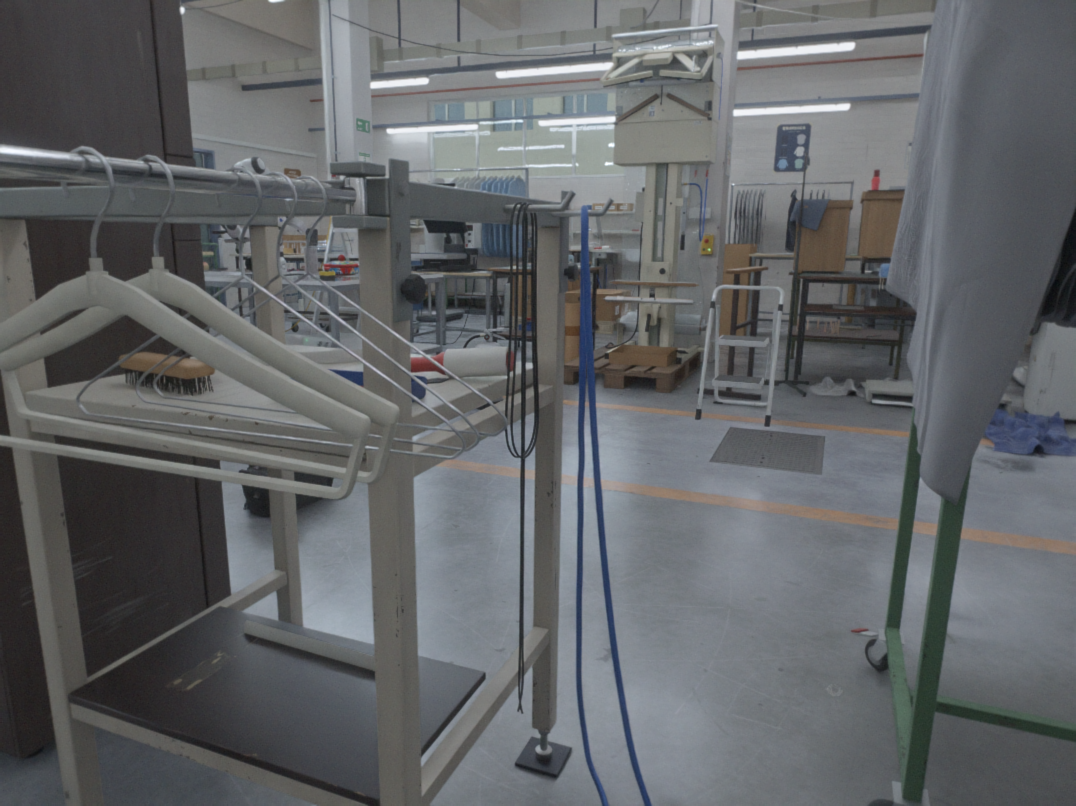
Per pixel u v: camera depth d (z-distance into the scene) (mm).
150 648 1300
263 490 2746
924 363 1273
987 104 1019
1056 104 962
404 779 927
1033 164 985
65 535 1143
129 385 1115
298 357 500
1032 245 1006
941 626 1177
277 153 11559
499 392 1184
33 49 1332
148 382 1100
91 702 1149
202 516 1802
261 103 11150
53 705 1185
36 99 1345
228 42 10462
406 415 847
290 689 1186
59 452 543
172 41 1599
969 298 1059
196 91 10034
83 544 1515
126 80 1507
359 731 1086
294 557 1654
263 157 11291
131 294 487
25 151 443
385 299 797
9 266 1028
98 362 1508
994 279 1033
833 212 5546
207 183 568
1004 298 1032
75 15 1397
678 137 5382
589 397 1193
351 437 450
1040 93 967
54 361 1422
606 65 8727
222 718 1113
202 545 1814
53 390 1074
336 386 487
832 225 5566
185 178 548
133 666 1245
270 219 1487
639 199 5671
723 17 5856
